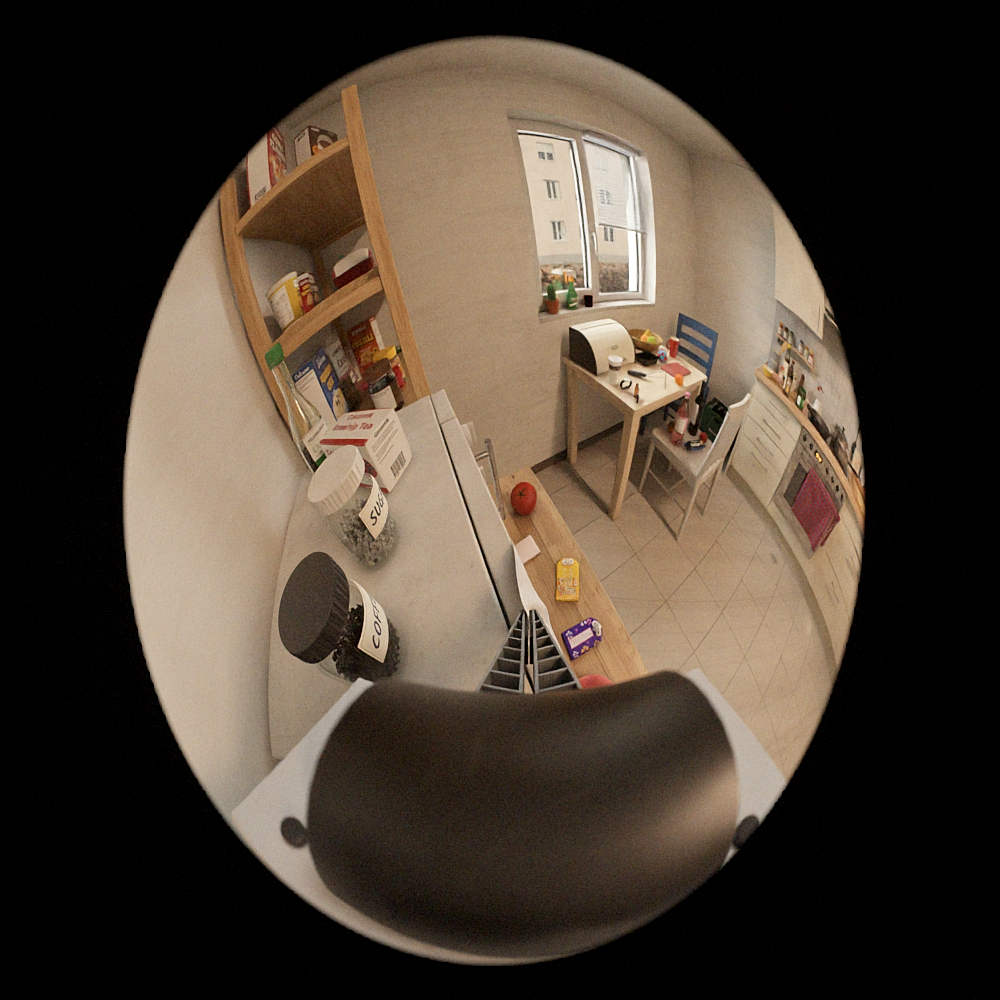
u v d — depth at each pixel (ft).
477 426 5.037
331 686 0.560
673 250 3.714
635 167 2.435
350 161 0.688
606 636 1.292
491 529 0.813
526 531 1.855
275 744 0.400
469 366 4.252
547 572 1.631
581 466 6.243
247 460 0.883
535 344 4.449
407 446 1.080
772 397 2.549
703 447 3.692
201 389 0.468
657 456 5.897
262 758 0.351
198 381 0.435
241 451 0.832
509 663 0.342
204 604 0.388
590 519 5.278
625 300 4.749
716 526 4.245
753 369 3.658
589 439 6.477
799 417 1.789
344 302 1.123
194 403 0.423
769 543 3.343
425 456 1.111
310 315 1.105
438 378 4.157
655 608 3.799
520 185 2.505
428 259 2.917
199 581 0.390
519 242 3.176
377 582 0.766
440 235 2.743
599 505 5.435
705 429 5.707
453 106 1.214
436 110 1.205
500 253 3.218
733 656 2.601
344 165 0.692
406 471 1.078
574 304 4.272
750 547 3.579
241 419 0.844
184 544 0.334
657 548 4.463
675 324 5.225
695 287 4.557
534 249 3.560
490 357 4.298
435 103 1.087
